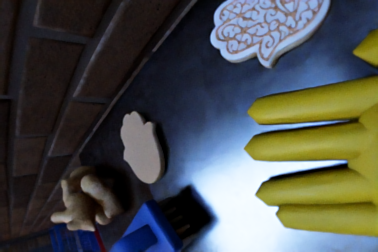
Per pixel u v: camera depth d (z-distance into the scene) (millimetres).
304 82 138
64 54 199
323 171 122
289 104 132
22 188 495
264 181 151
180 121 221
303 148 125
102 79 259
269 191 142
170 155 233
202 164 202
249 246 168
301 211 126
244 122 171
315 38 131
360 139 102
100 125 356
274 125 154
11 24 145
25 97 224
